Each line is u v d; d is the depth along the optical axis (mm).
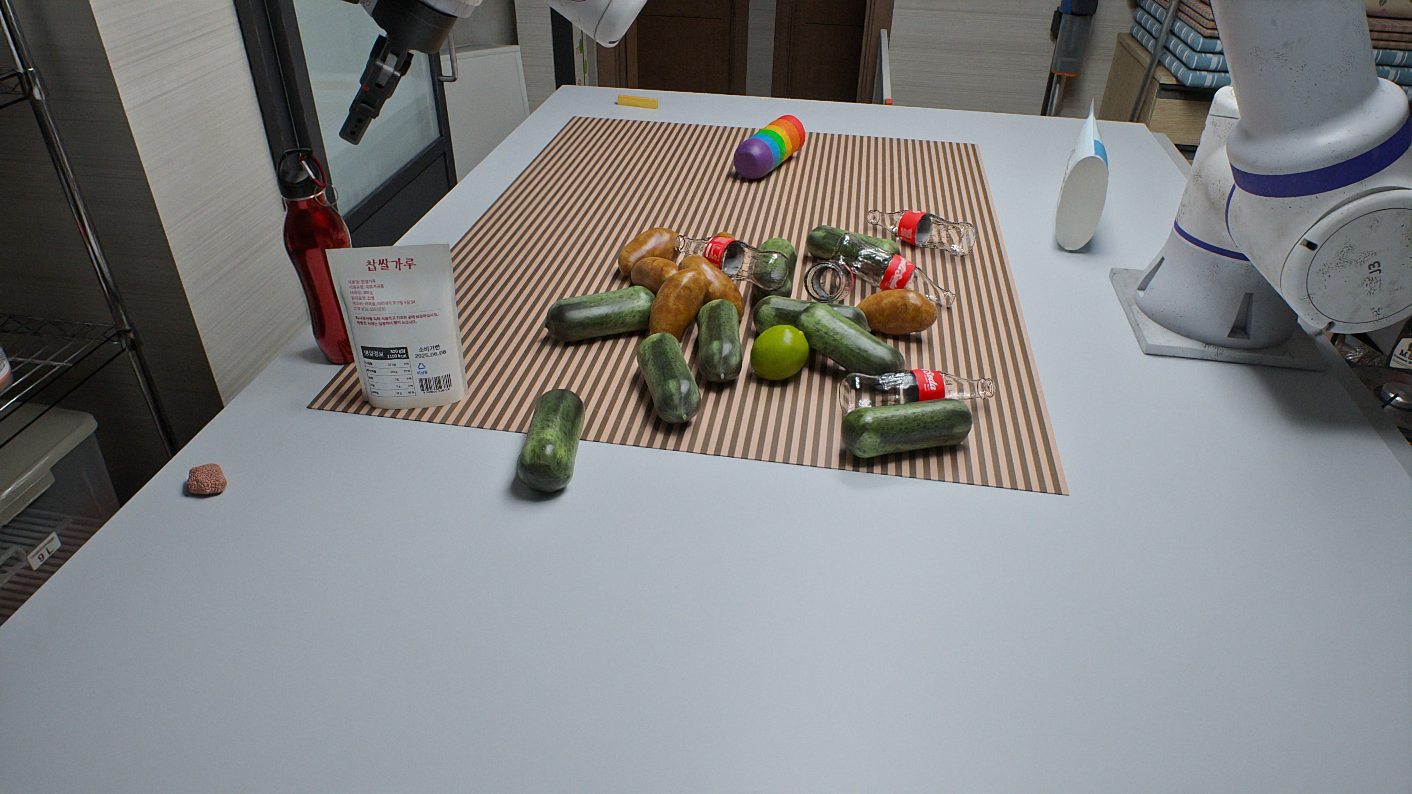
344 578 806
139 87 1070
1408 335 1951
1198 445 986
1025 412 1031
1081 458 965
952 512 891
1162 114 2380
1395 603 796
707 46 4219
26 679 707
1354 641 759
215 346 1260
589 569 820
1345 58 797
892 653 746
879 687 717
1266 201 891
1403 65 2134
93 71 1030
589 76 3004
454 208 1494
